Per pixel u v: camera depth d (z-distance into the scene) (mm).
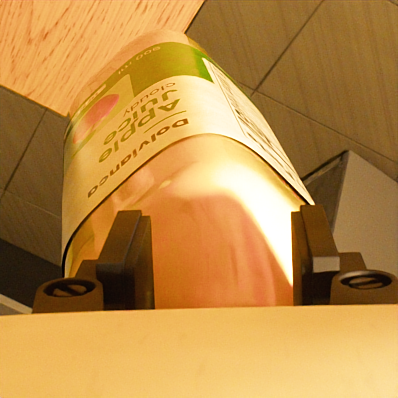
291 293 233
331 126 1735
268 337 133
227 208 244
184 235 241
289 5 1577
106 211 271
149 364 124
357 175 1713
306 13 1579
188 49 369
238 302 224
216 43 1672
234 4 1605
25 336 140
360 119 1706
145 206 256
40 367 126
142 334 137
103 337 136
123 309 187
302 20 1591
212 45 1678
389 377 119
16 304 2105
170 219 247
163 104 309
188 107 300
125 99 337
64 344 134
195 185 252
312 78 1670
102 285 183
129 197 267
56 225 2151
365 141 1738
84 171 311
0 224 2204
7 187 2104
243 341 132
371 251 1635
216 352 127
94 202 282
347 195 1672
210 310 150
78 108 376
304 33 1609
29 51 693
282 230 249
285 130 1772
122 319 146
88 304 174
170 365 123
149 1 634
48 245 2212
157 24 645
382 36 1571
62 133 1936
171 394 114
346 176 1695
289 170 308
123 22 652
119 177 282
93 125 342
